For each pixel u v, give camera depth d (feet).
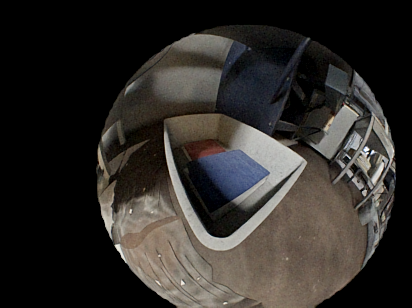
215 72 2.009
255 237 0.697
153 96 1.211
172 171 0.330
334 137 2.505
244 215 0.806
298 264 0.520
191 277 0.312
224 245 0.204
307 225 0.869
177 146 1.270
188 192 0.812
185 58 0.838
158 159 1.041
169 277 0.212
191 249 0.497
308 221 0.913
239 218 0.773
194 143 1.332
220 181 0.803
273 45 0.475
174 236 0.515
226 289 0.312
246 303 0.204
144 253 0.234
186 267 0.366
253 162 1.147
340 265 0.346
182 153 1.206
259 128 1.610
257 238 0.693
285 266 0.512
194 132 1.349
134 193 0.554
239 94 1.564
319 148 3.171
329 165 2.932
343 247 0.582
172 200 0.737
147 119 1.567
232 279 0.398
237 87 1.506
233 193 0.747
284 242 0.695
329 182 1.833
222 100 1.989
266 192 1.078
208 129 1.506
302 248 0.653
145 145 1.160
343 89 0.393
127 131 1.066
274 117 1.317
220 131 1.630
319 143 3.095
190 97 2.245
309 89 1.495
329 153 2.902
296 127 2.233
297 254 0.604
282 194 0.398
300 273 0.439
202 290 0.246
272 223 0.829
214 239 0.209
